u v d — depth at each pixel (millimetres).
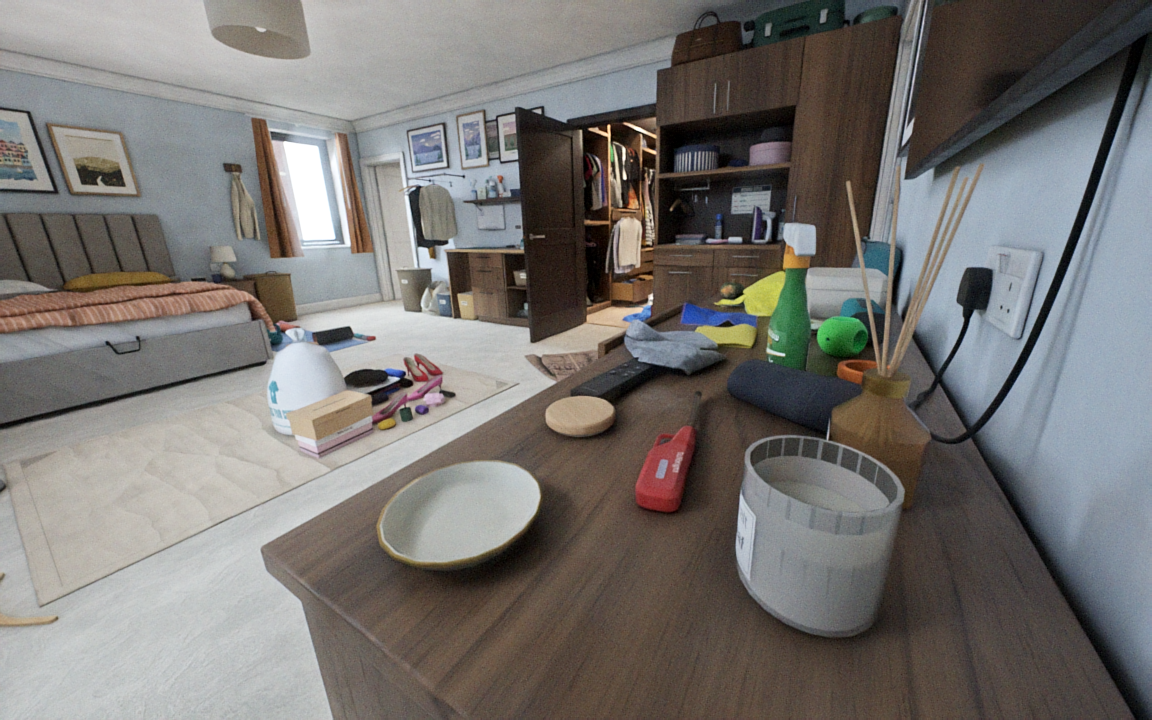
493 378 3008
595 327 4520
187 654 1075
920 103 882
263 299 4882
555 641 228
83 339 2620
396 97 4788
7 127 3480
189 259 4565
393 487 370
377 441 2136
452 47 3519
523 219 3637
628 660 218
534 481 337
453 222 5236
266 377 3160
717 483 365
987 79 423
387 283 6515
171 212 4399
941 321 711
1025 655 216
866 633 229
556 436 454
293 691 982
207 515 1597
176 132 4359
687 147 3194
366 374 2664
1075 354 315
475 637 232
